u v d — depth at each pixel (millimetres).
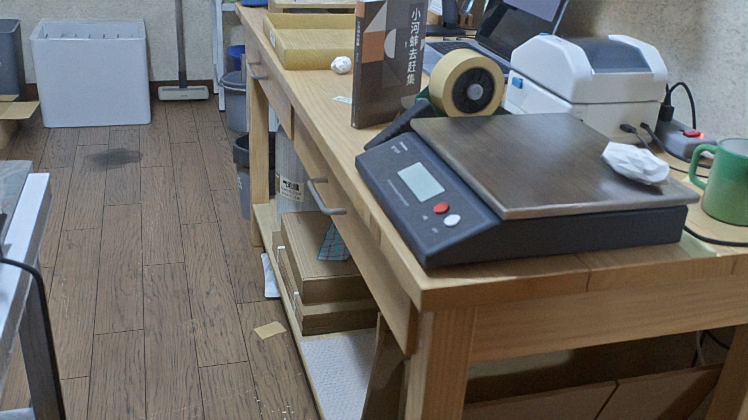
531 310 860
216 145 3197
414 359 882
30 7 3441
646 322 927
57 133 3214
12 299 804
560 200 785
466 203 810
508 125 1004
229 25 3742
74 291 2096
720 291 941
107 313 2008
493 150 912
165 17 3635
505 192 796
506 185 813
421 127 976
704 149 969
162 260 2282
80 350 1855
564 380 1267
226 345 1910
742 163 897
